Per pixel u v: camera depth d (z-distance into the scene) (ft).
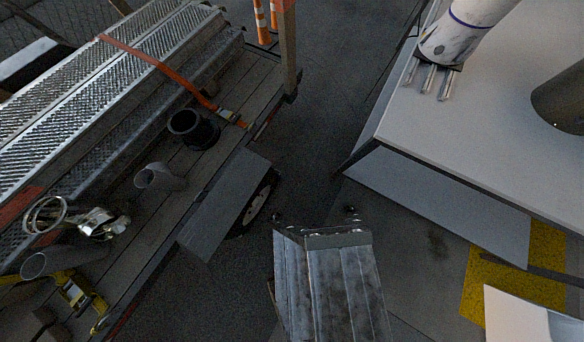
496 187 1.374
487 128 1.577
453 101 1.702
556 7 2.216
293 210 3.768
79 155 2.048
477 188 1.520
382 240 3.491
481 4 1.326
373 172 3.271
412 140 1.555
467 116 1.632
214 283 3.300
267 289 3.238
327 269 1.276
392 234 3.526
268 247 3.508
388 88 4.023
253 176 2.120
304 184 3.979
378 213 3.690
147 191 2.446
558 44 1.960
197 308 3.159
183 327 3.060
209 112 2.932
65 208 1.613
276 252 2.643
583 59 1.372
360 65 5.335
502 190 1.363
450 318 2.986
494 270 3.224
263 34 5.393
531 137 1.529
